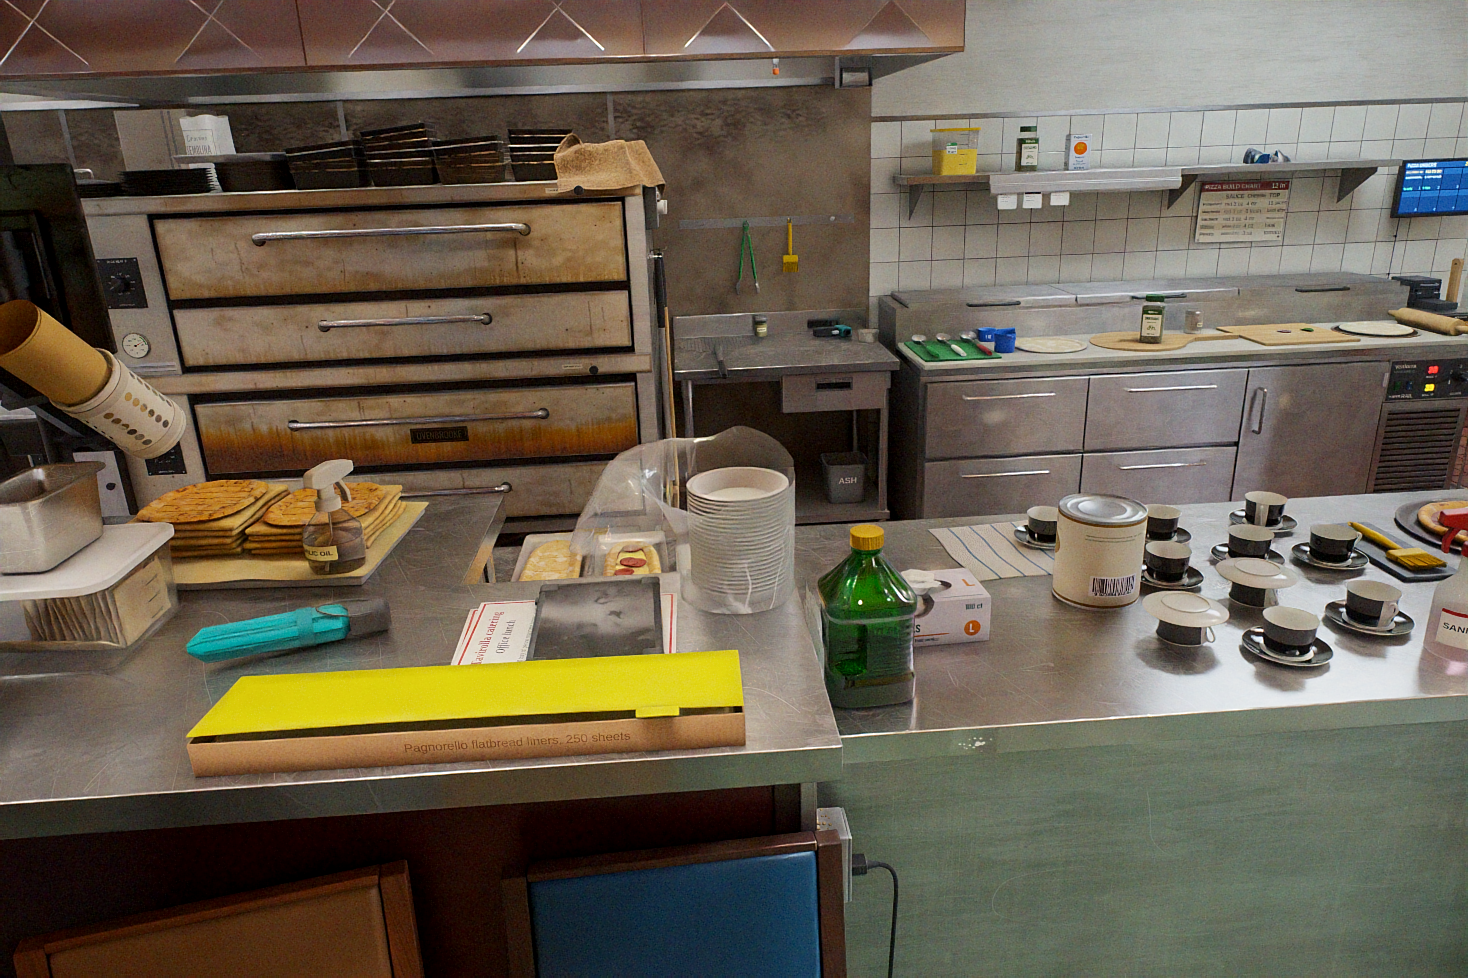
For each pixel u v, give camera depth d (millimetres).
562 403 3421
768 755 1040
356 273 3231
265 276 3214
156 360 3282
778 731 1072
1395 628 1690
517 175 3304
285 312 3256
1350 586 1738
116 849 1277
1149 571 1905
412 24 2807
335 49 2815
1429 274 4733
